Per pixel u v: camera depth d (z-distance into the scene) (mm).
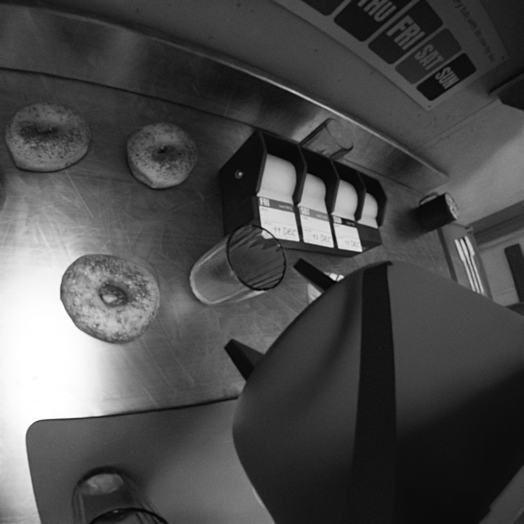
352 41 369
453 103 513
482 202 1100
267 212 343
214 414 286
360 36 360
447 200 712
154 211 342
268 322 379
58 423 202
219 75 382
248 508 260
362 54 393
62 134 271
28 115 250
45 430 193
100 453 211
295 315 408
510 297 1975
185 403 284
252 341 356
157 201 349
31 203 260
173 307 316
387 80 453
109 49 303
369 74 438
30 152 249
